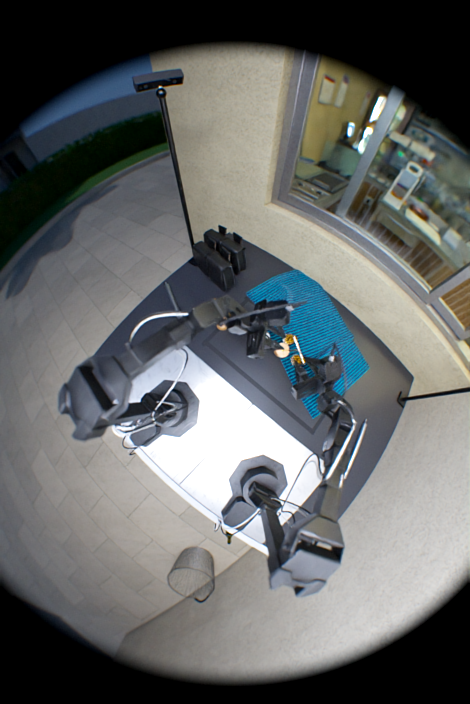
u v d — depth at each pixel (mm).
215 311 322
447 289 380
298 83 172
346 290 744
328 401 385
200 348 713
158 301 771
